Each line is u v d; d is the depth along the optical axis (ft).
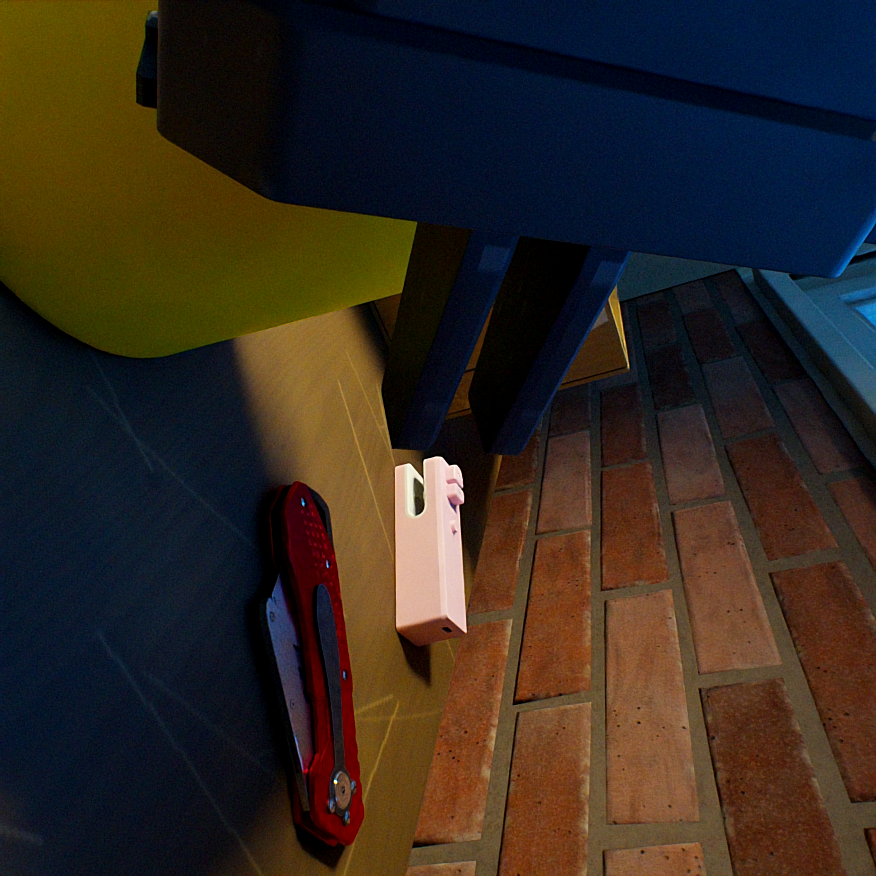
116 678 0.780
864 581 1.785
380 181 0.337
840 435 2.366
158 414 0.946
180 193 0.669
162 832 0.786
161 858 0.777
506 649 2.005
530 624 2.051
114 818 0.735
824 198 0.381
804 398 2.653
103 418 0.855
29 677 0.687
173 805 0.810
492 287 0.433
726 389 2.929
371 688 1.289
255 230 0.693
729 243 0.390
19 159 0.675
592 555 2.261
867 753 1.390
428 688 1.512
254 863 0.906
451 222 0.356
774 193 0.374
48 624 0.720
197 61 0.322
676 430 2.768
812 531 2.005
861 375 2.400
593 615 2.013
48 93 0.645
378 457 1.566
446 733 1.796
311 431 1.317
